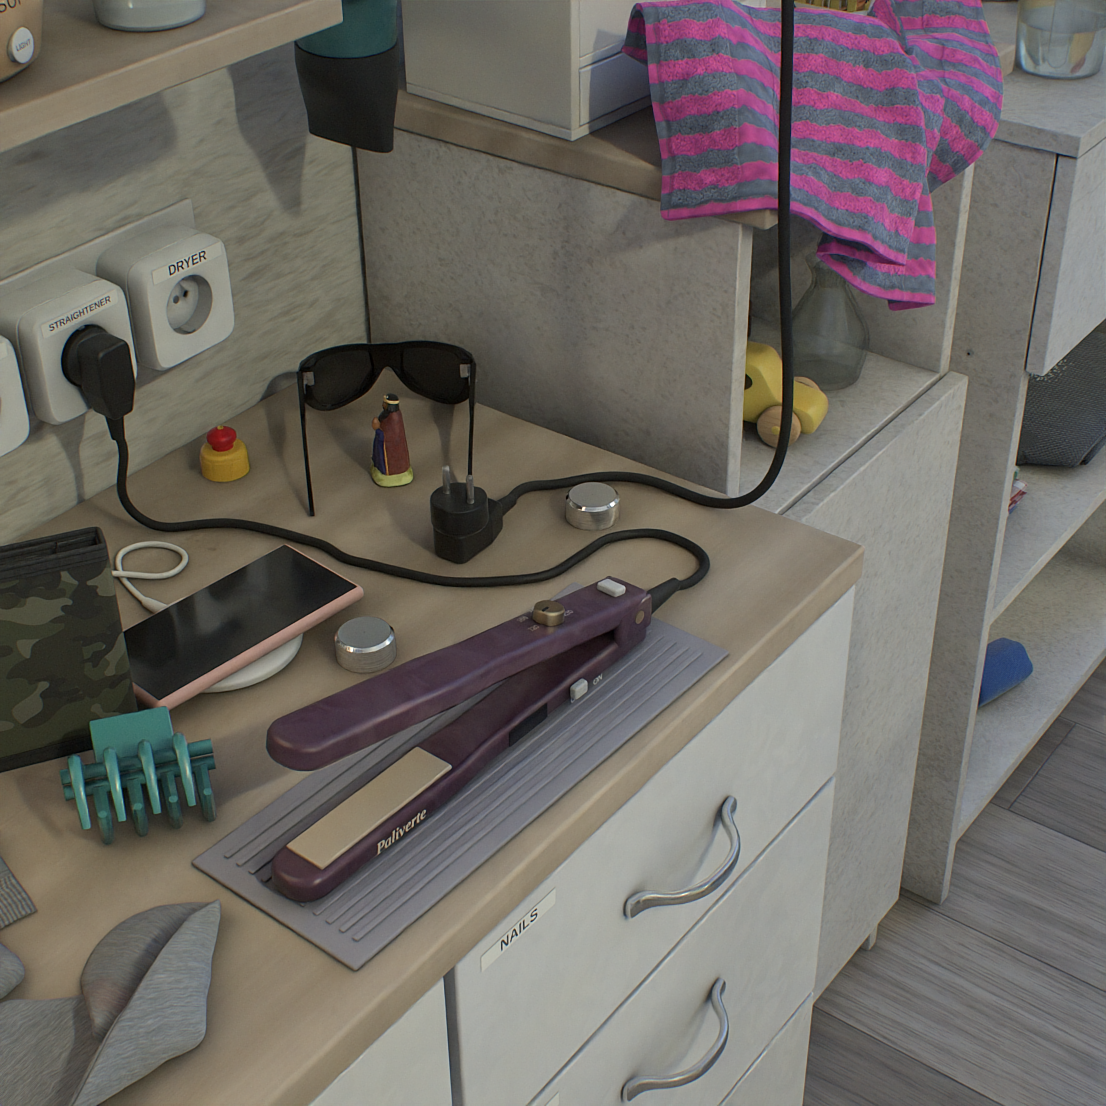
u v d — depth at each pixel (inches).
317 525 45.75
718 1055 44.77
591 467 47.93
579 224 47.02
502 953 36.17
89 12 36.19
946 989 71.48
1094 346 80.89
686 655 40.78
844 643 46.01
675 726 39.01
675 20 43.22
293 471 47.98
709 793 42.10
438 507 43.44
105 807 36.33
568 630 38.27
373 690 34.65
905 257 46.62
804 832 48.34
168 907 34.25
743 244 44.26
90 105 32.97
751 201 42.88
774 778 45.18
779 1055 53.08
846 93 45.36
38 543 36.19
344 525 45.73
